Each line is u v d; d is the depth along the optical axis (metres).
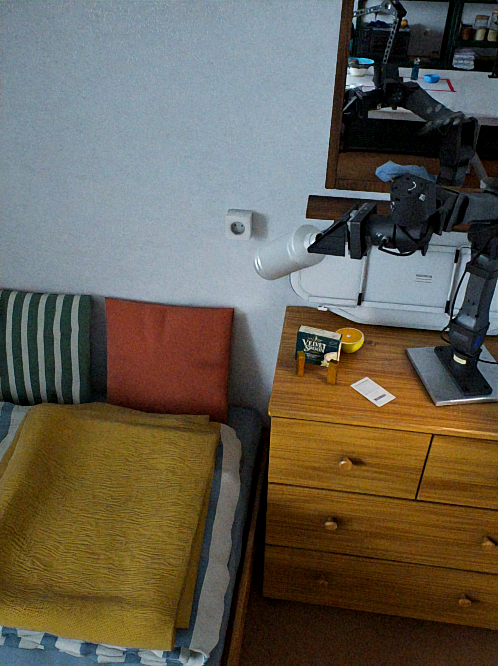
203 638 1.230
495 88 1.331
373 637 1.793
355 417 1.349
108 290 1.806
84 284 1.805
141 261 1.731
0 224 1.725
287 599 1.808
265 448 1.966
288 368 1.491
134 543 1.338
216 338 1.757
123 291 1.801
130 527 1.377
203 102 1.448
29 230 1.723
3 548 1.307
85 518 1.394
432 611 1.740
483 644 1.783
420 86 1.349
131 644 1.157
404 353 1.553
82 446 1.570
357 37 1.310
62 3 1.364
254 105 1.435
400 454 1.397
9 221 1.715
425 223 1.003
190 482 1.480
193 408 1.805
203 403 1.803
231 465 1.611
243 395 1.975
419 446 1.374
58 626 1.166
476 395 1.397
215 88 1.425
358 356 1.538
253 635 1.790
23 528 1.358
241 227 1.591
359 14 1.284
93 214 1.664
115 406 1.734
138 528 1.374
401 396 1.412
